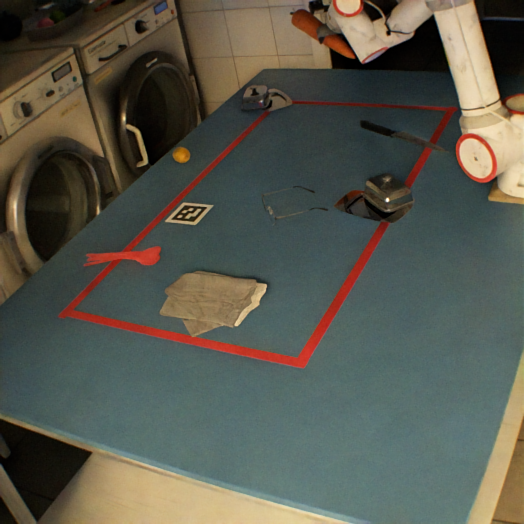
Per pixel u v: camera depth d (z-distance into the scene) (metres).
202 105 3.175
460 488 1.101
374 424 1.252
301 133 2.269
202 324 1.567
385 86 2.466
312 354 1.433
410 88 2.417
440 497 1.095
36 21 2.507
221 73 3.042
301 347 1.456
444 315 1.452
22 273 2.183
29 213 2.644
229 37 2.928
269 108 2.453
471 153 1.614
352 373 1.368
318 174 2.030
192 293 1.645
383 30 1.846
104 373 1.497
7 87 2.059
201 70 3.074
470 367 1.318
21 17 2.885
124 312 1.662
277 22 2.803
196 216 1.961
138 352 1.534
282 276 1.666
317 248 1.732
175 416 1.358
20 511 1.833
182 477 1.282
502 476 1.749
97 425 1.372
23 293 1.807
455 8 1.443
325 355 1.423
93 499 1.935
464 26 1.497
